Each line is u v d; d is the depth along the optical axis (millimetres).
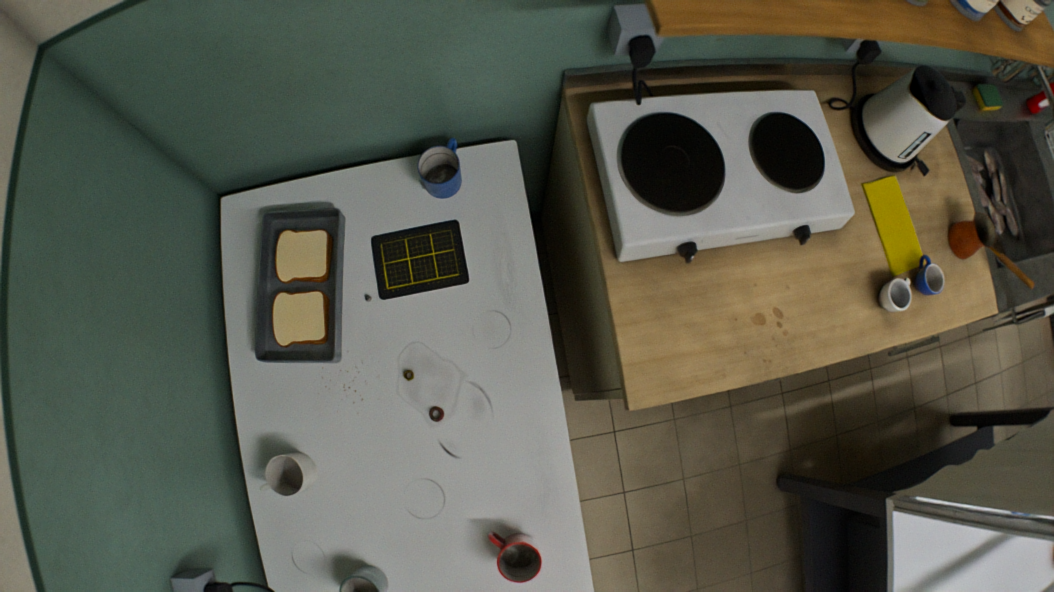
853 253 1010
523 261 1162
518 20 840
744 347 977
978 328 1901
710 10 580
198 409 999
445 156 1150
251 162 1124
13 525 428
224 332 1184
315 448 1092
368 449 1094
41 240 585
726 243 984
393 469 1089
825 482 1512
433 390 1117
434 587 1048
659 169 941
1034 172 1114
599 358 1177
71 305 647
